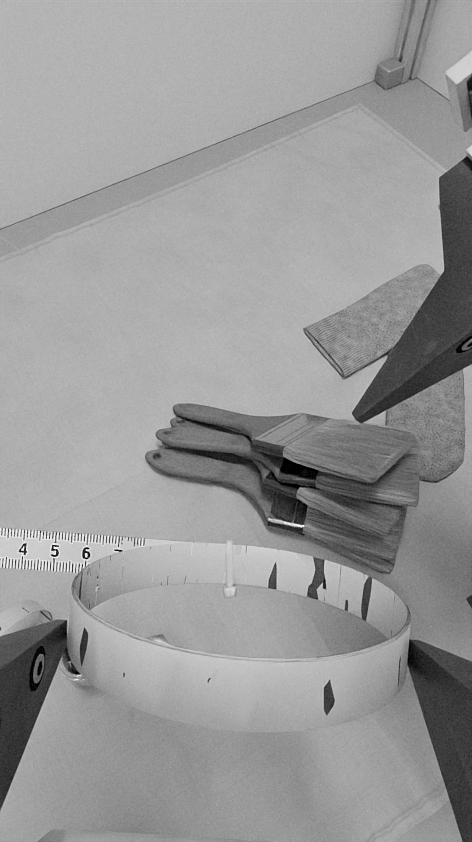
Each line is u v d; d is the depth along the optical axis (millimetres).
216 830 390
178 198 718
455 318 140
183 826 391
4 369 587
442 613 461
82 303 631
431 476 514
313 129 787
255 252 668
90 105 640
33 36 558
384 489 432
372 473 394
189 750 414
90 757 412
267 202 712
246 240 679
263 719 102
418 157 754
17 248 677
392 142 771
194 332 609
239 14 656
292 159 755
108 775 407
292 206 708
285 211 704
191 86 691
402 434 453
